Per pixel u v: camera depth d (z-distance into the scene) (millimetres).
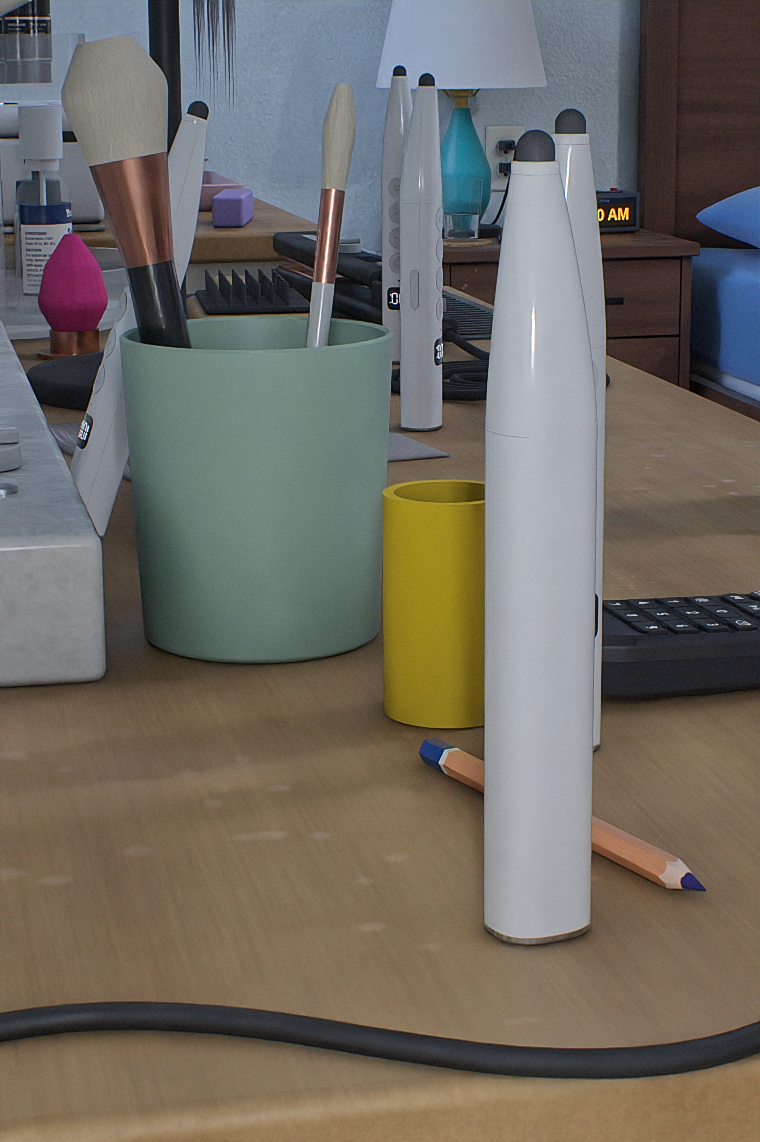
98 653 673
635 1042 434
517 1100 419
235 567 685
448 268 3728
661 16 4047
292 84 3998
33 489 730
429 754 593
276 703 655
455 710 628
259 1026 435
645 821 555
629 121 4139
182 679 680
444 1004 452
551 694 468
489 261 3728
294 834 548
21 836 548
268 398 671
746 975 465
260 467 676
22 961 474
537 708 468
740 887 512
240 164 4009
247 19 3957
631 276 3796
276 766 599
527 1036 437
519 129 4094
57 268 1331
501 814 476
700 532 872
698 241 4163
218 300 1454
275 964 472
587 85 4108
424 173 1067
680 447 1049
